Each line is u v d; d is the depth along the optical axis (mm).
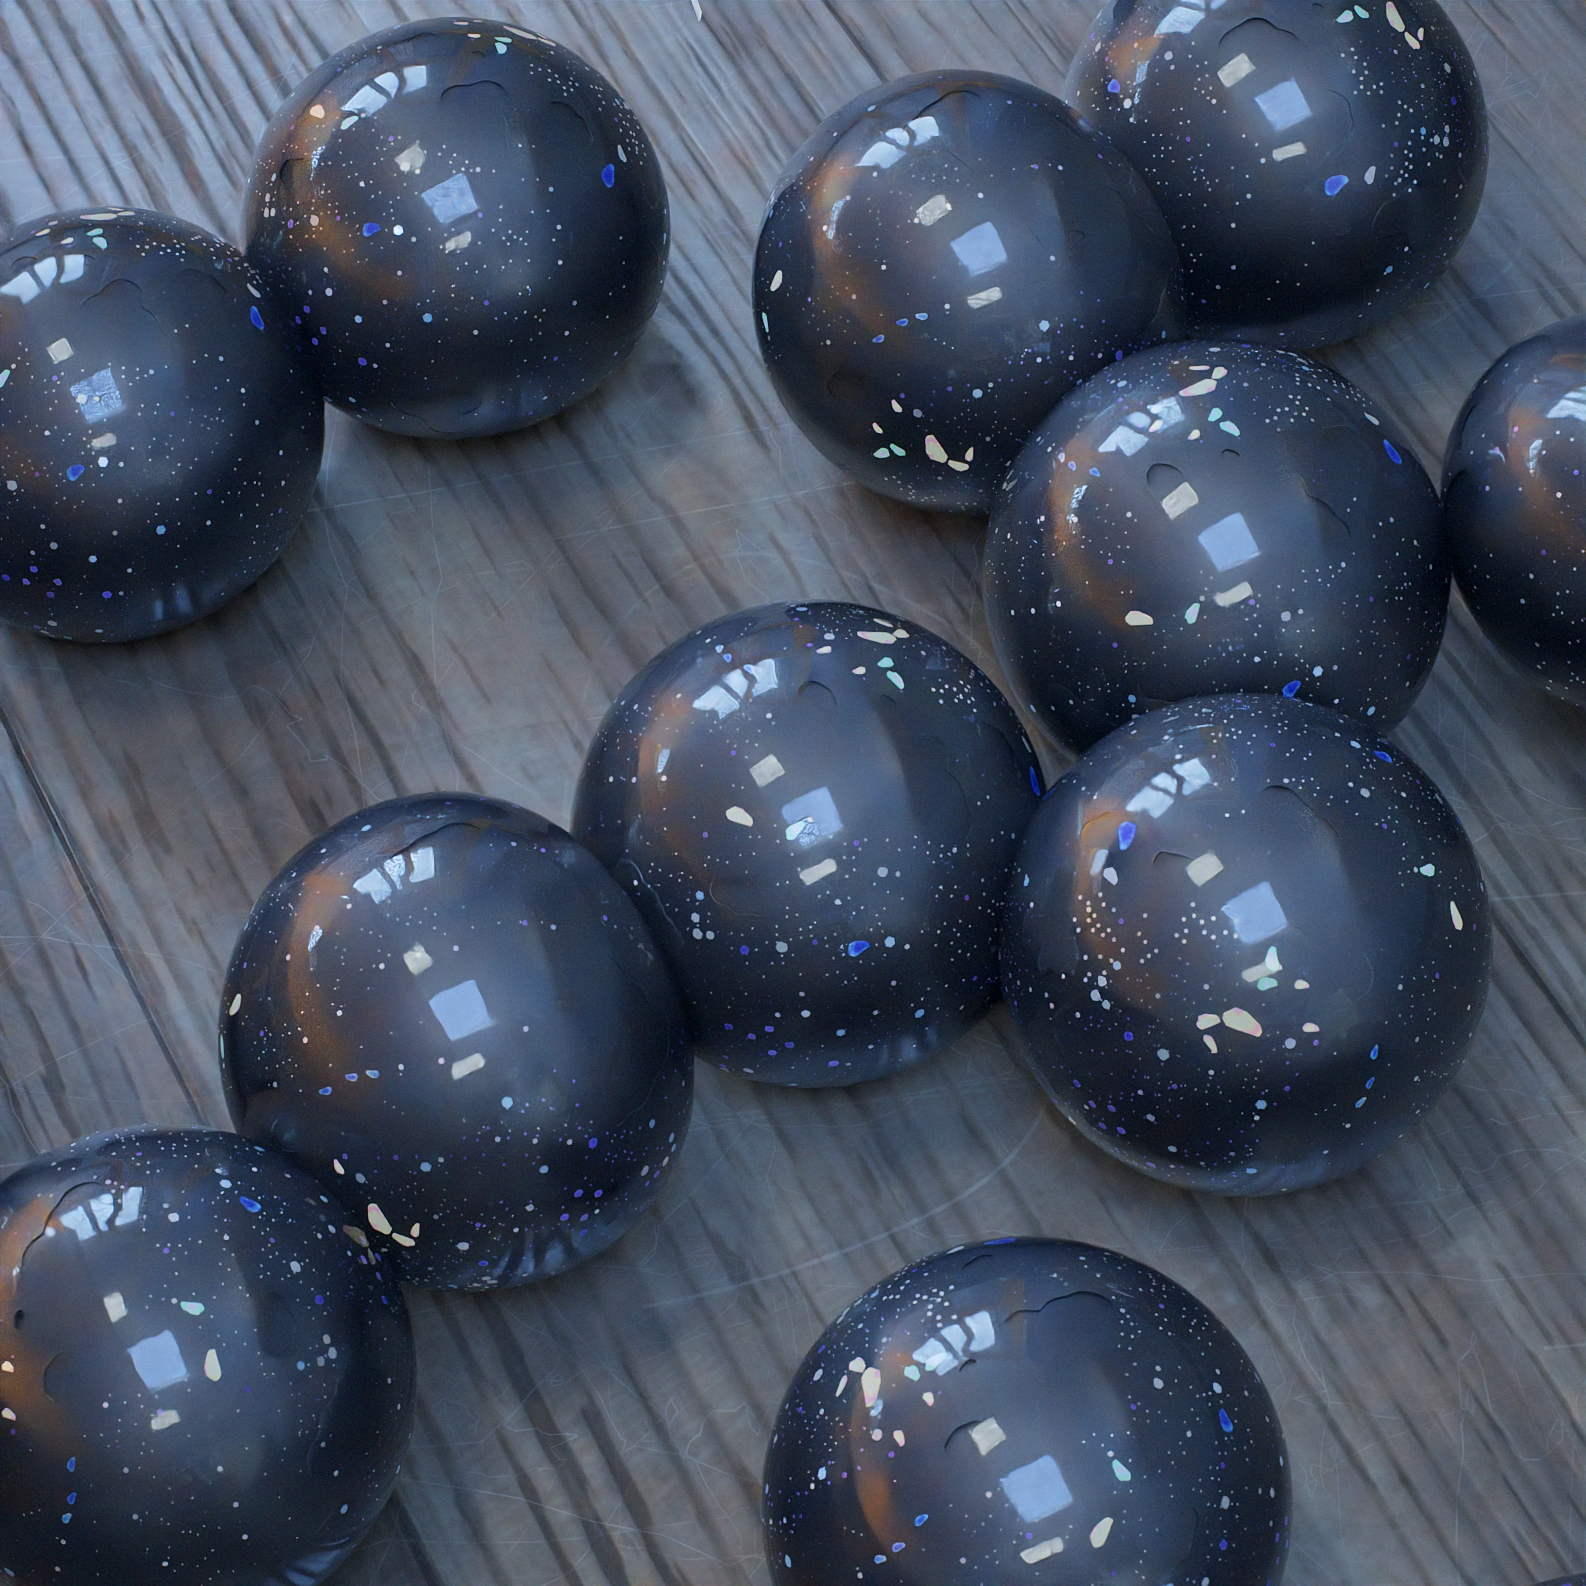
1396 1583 577
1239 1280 604
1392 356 693
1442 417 685
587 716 668
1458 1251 603
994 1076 626
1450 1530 580
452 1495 597
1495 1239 604
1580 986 625
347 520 694
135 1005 647
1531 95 722
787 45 743
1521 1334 595
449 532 691
